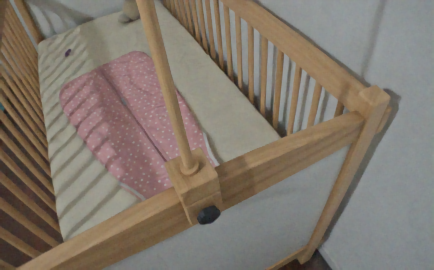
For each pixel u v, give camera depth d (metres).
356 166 0.644
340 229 0.980
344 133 0.510
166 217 0.423
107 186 0.899
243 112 1.040
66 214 0.844
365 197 0.782
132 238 0.421
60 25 1.540
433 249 0.603
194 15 1.275
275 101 0.917
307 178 0.589
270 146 0.462
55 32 1.552
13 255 1.279
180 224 0.457
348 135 0.524
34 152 0.905
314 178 0.608
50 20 1.496
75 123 1.061
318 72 0.659
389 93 0.571
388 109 0.526
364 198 0.788
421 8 0.432
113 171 0.911
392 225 0.715
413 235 0.652
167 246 0.509
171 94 0.287
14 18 1.262
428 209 0.582
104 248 0.406
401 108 0.557
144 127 1.011
